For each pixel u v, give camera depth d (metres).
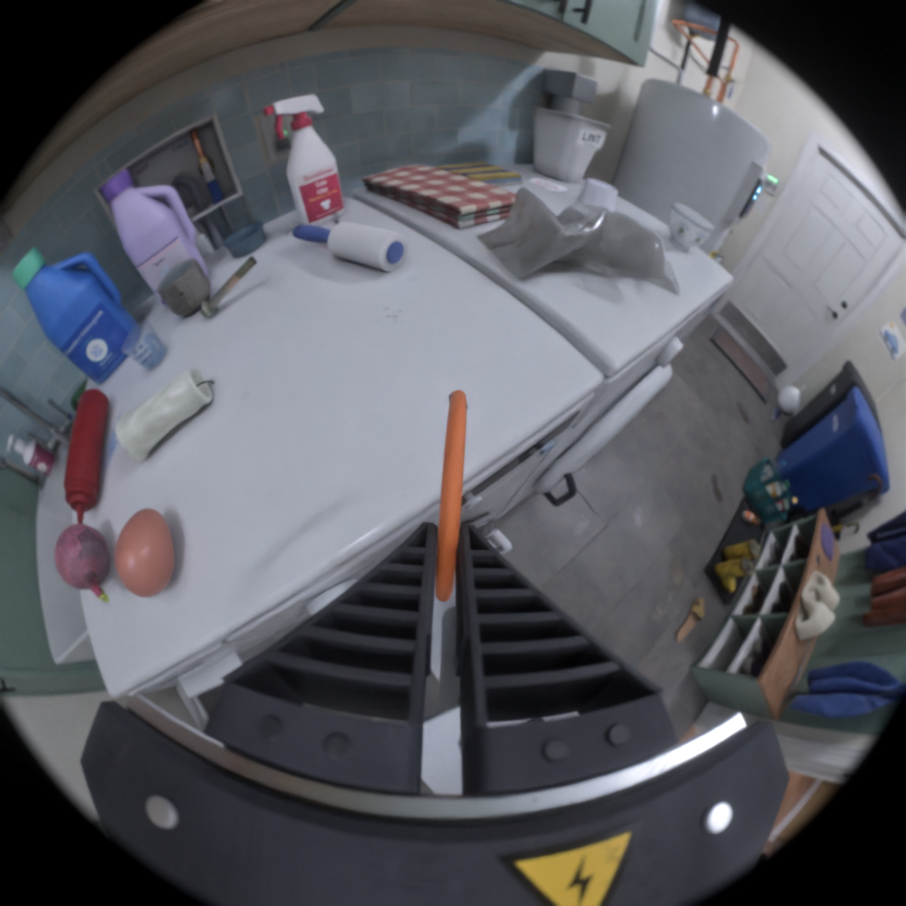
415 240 0.366
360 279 0.324
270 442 0.233
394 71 0.286
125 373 0.277
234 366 0.269
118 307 0.244
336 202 0.389
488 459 0.233
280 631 0.324
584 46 0.181
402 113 0.405
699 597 1.024
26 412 0.199
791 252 0.915
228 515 0.206
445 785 0.160
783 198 0.652
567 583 1.087
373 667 0.055
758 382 1.610
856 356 0.714
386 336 0.281
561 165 0.513
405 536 0.251
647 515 1.197
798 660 0.444
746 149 0.259
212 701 0.781
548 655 0.053
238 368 0.268
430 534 0.091
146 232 0.199
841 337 0.795
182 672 0.179
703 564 1.089
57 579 0.271
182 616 0.166
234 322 0.300
